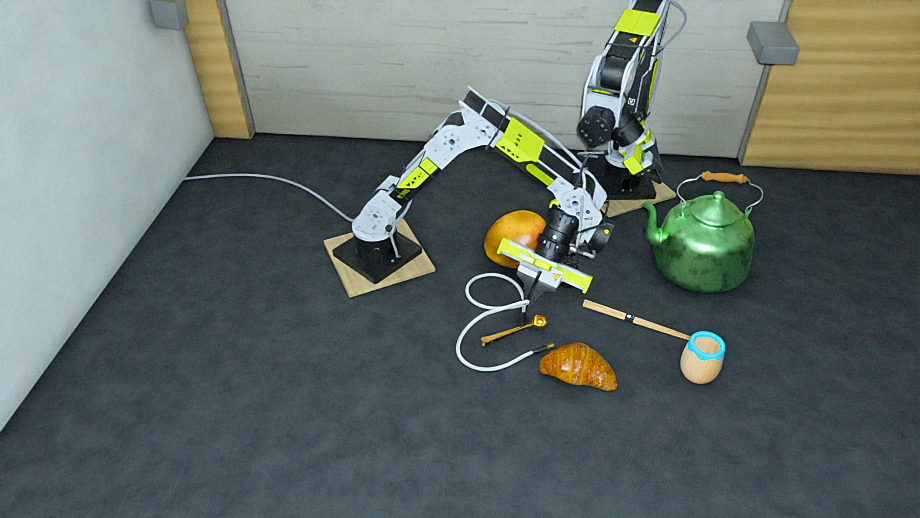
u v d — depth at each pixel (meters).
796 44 1.422
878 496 1.073
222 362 1.294
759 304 1.391
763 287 1.427
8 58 1.142
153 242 1.563
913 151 1.684
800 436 1.156
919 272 1.456
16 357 1.208
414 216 1.623
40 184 1.237
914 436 1.154
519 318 1.370
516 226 1.412
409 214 1.629
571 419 1.188
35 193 1.226
